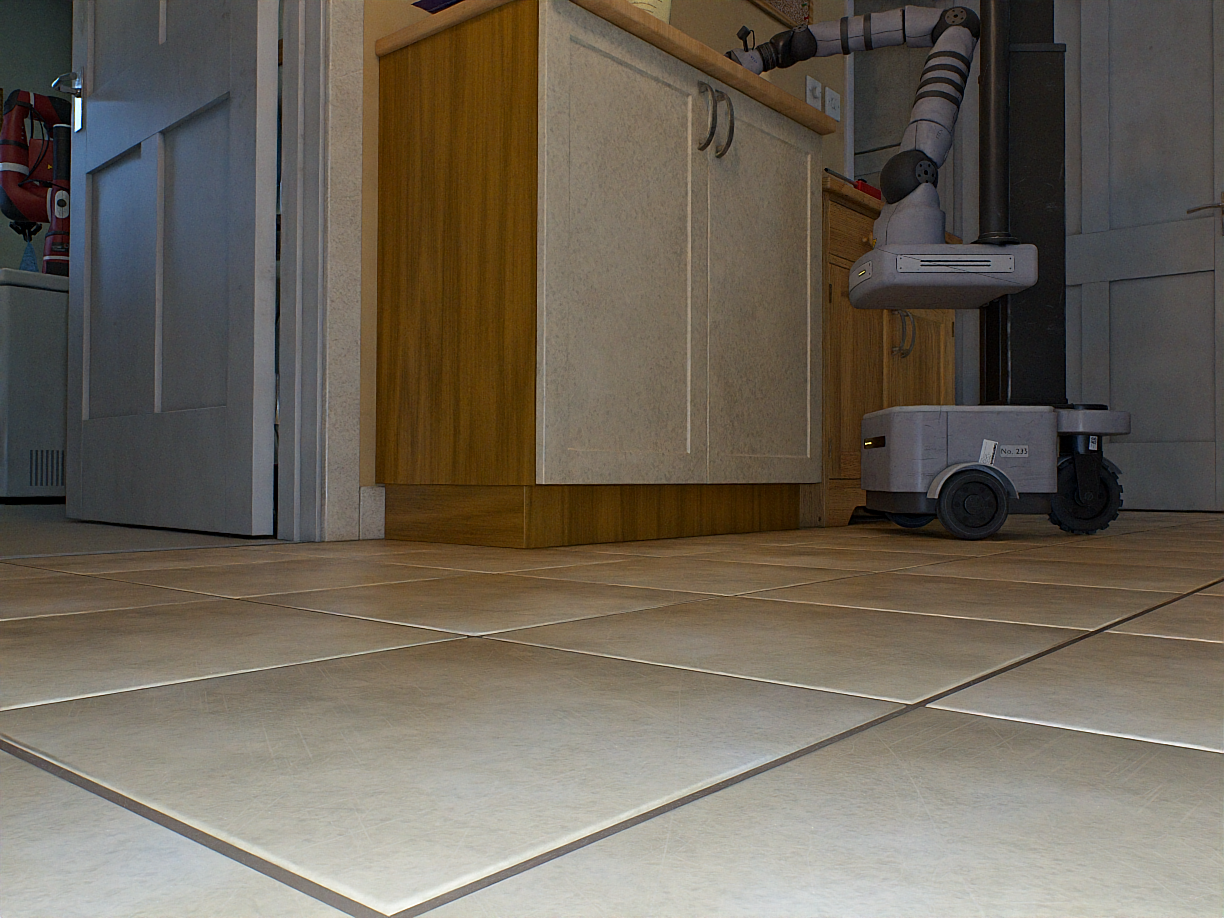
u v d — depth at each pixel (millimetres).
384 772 394
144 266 2130
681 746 434
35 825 333
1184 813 350
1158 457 3512
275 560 1361
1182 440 3479
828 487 2326
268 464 1799
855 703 518
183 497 1977
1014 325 1989
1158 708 510
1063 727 476
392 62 1809
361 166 1786
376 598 947
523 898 277
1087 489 2028
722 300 1929
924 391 2745
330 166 1738
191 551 1512
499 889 283
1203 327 3446
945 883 289
